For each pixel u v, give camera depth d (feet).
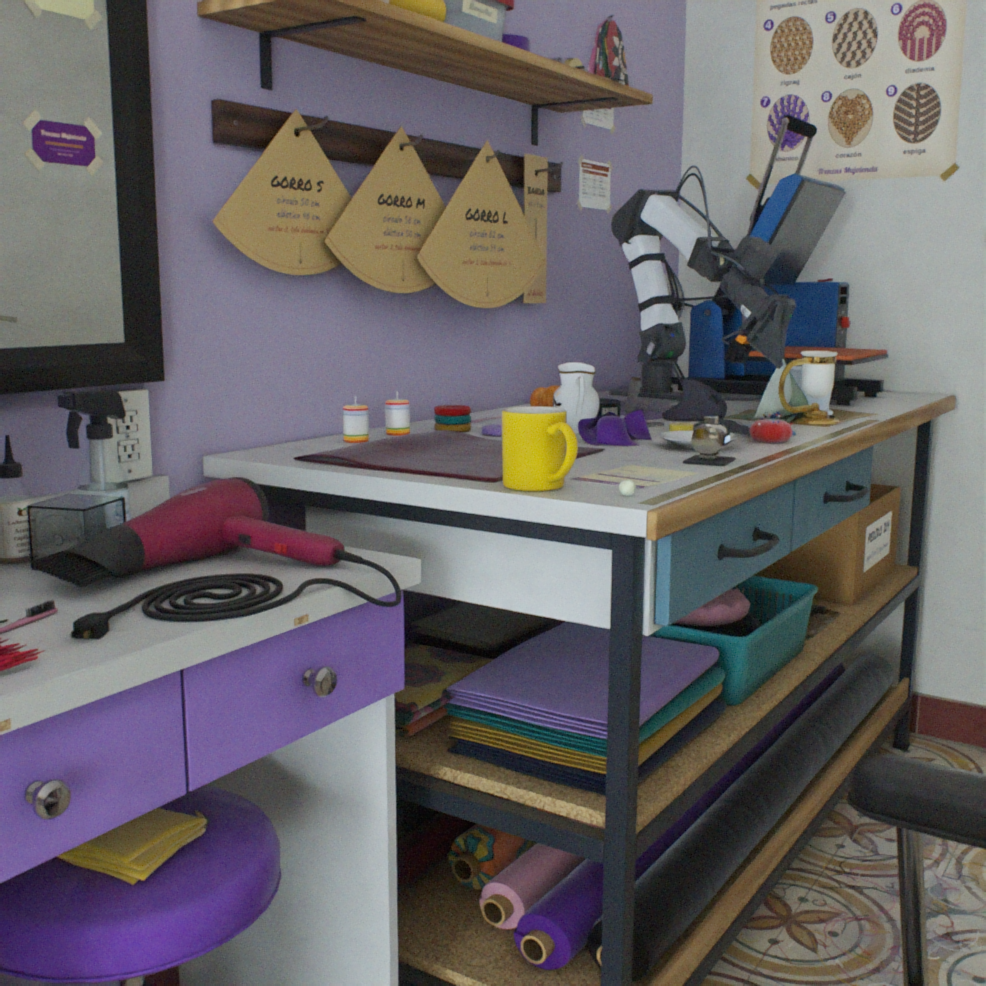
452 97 6.703
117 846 3.771
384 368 6.421
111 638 3.340
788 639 6.235
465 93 6.810
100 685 3.111
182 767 3.498
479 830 5.825
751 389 7.942
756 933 6.321
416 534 4.853
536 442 4.289
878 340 8.856
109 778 3.260
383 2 5.006
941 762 8.615
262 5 4.828
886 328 8.807
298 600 3.768
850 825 7.601
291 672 3.882
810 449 5.518
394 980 4.715
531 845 5.999
